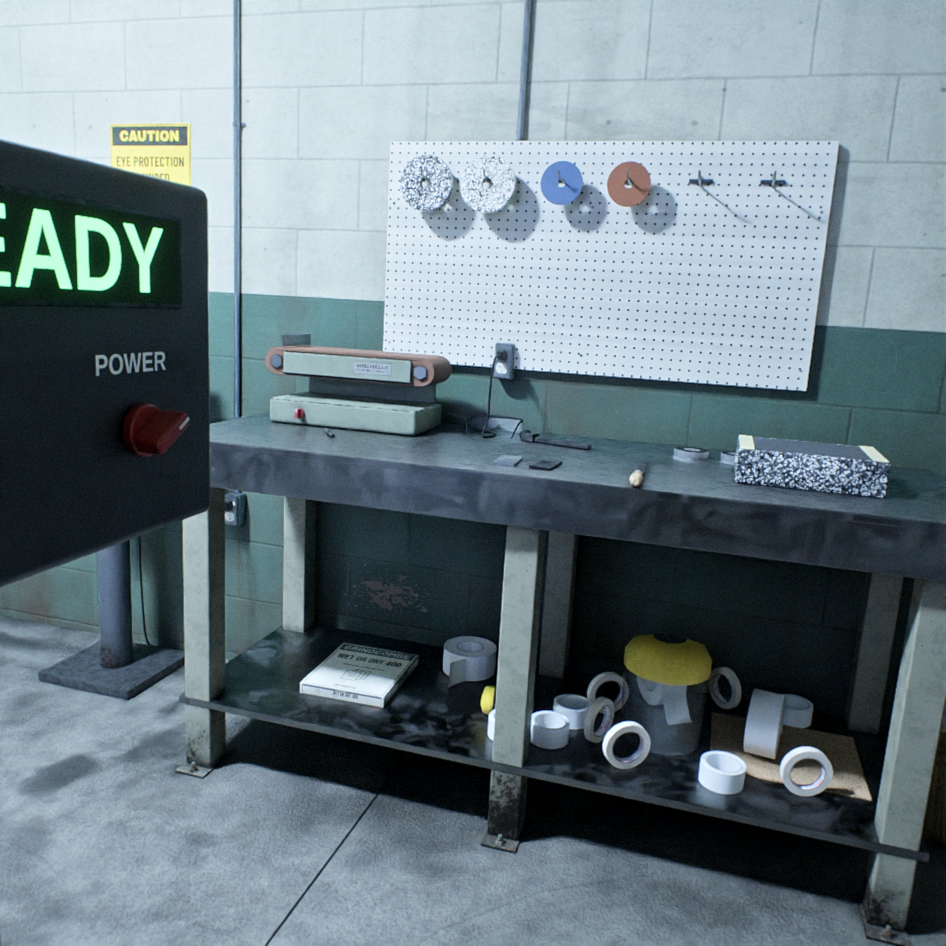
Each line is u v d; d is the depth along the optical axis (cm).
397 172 241.0
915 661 166.1
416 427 223.3
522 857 194.7
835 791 192.2
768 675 237.5
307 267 257.0
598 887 185.9
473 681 238.9
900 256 209.8
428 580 263.4
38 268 41.6
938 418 213.6
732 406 227.7
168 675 276.3
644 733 196.6
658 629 244.5
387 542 265.3
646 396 234.0
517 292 236.9
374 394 245.4
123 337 48.3
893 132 205.6
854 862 199.5
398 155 240.1
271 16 246.5
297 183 253.2
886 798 172.9
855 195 210.3
